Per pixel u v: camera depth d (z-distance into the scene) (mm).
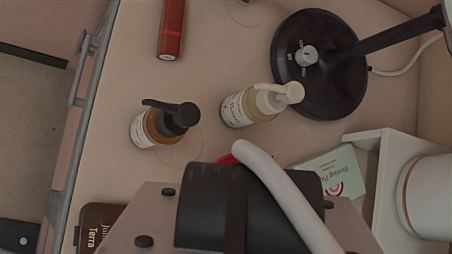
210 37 462
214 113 453
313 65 485
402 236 442
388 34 403
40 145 1133
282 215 133
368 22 568
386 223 434
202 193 137
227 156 417
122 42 420
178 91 439
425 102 576
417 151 467
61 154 927
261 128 475
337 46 504
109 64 412
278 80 478
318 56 488
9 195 1082
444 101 545
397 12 598
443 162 406
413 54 600
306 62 465
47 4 784
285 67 474
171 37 420
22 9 823
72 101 510
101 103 404
